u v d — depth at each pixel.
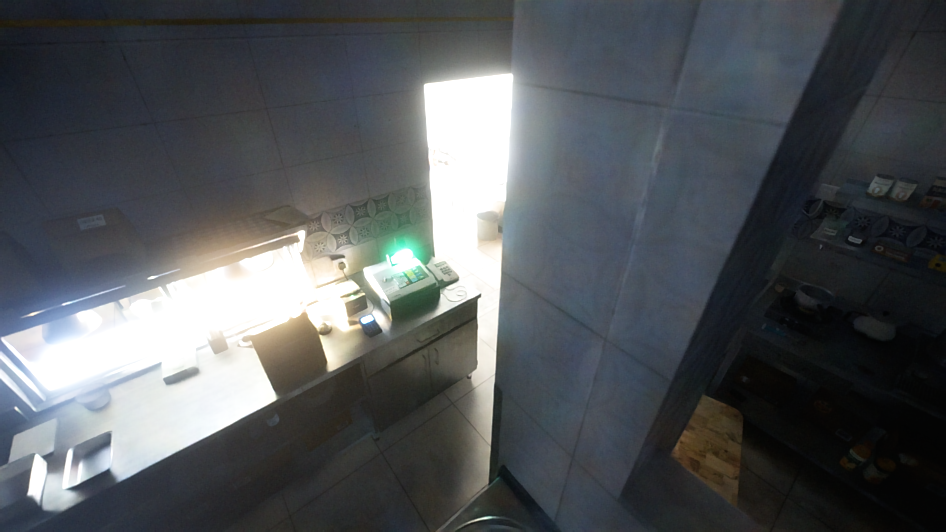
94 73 1.397
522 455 0.818
